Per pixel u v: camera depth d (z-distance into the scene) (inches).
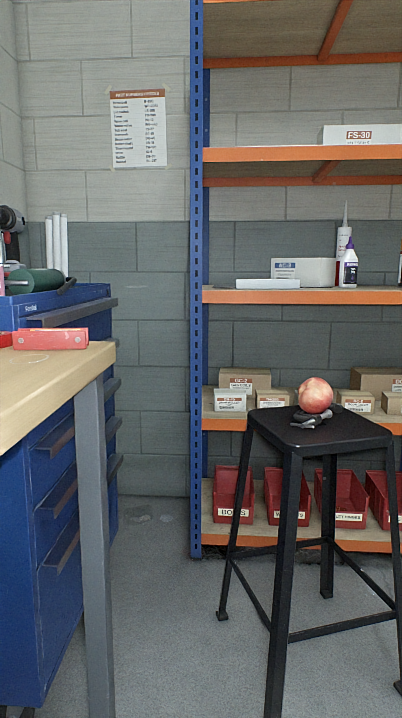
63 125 72.85
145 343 78.44
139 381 79.78
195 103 54.35
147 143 72.39
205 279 75.51
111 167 73.46
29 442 34.96
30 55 71.30
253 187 72.45
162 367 79.00
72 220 75.50
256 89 69.80
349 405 63.37
